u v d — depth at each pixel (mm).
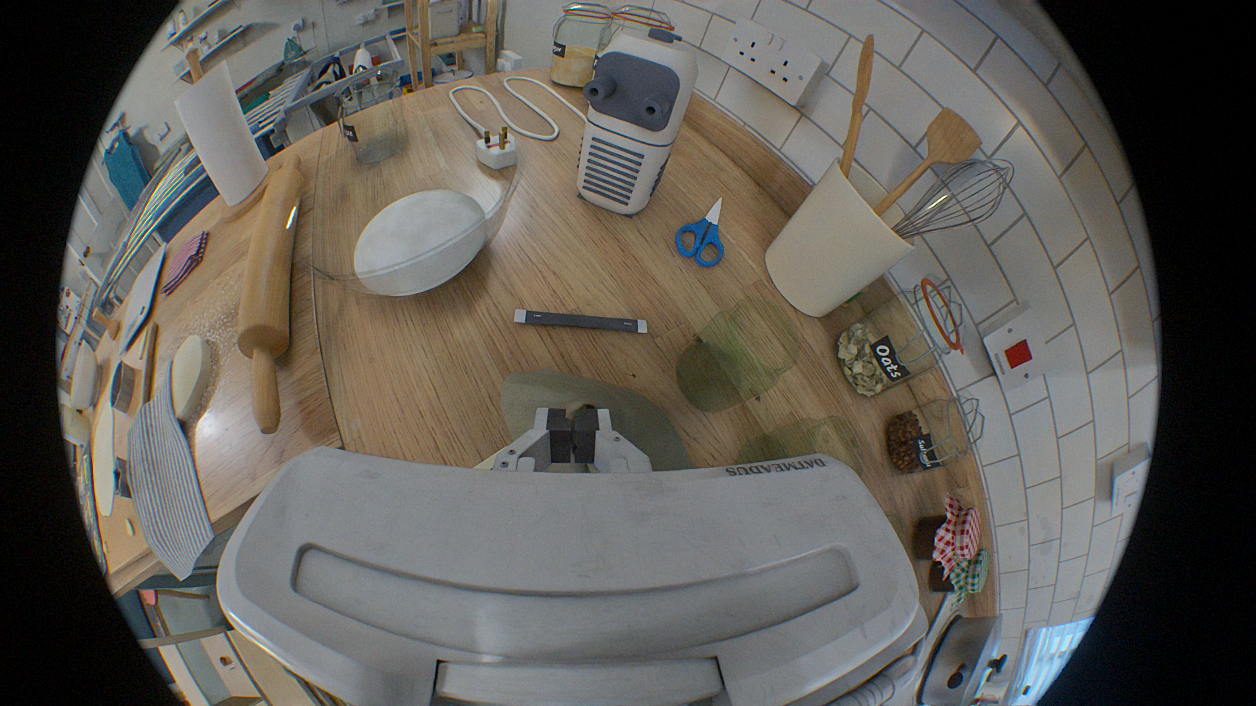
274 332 169
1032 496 135
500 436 218
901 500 260
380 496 68
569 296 277
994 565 176
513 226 298
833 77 246
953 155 154
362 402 202
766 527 70
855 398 302
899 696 123
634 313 283
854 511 71
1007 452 192
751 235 370
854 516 69
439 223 233
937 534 194
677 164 404
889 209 251
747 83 355
